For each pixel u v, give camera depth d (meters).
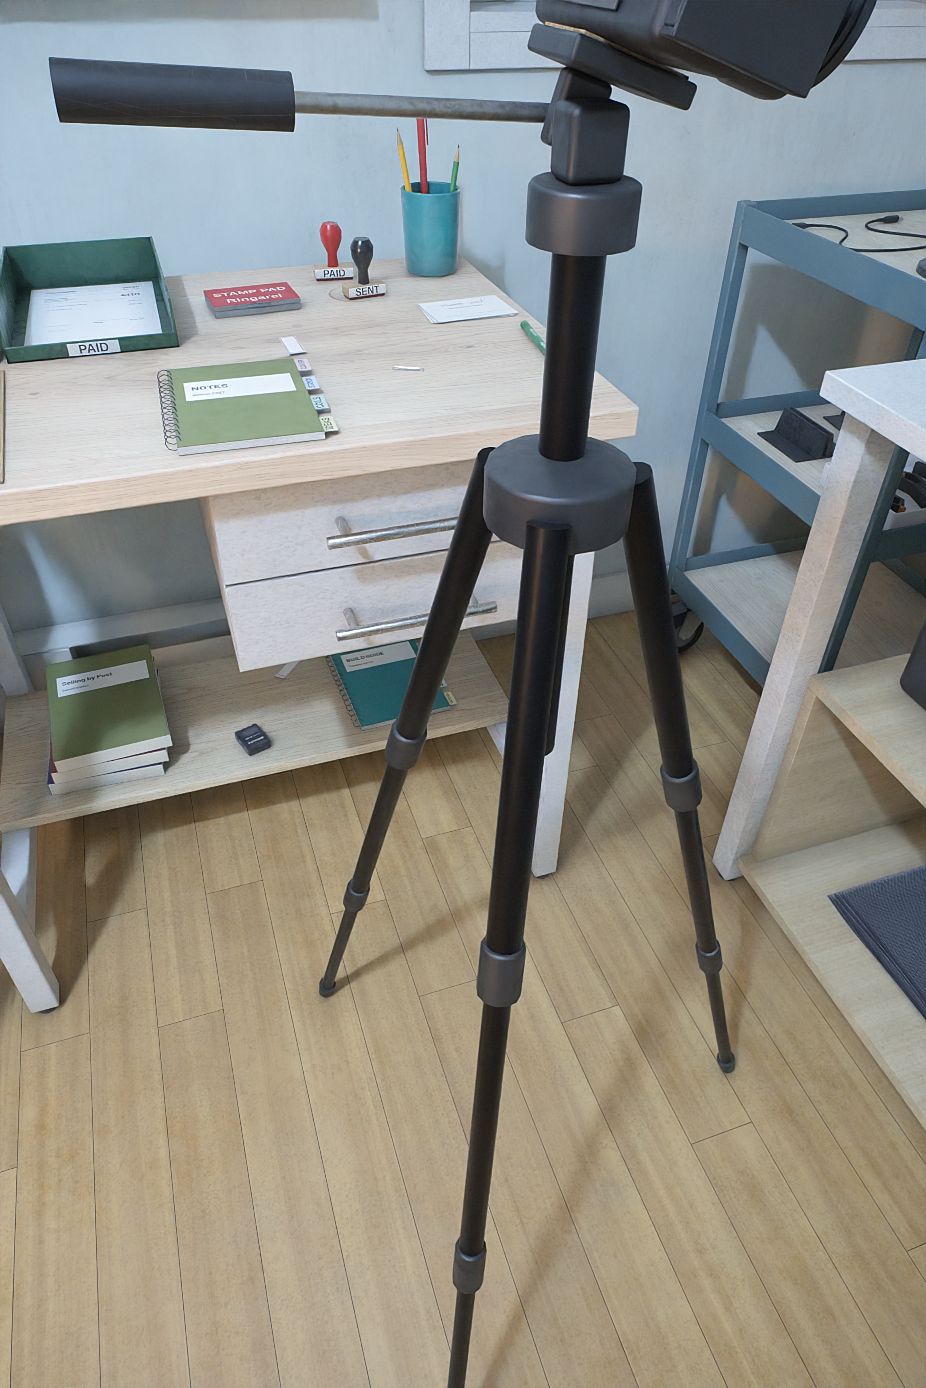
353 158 1.214
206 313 1.045
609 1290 0.952
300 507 0.838
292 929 1.285
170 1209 1.005
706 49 0.319
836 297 1.594
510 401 0.867
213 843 1.402
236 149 1.164
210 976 1.226
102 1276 0.954
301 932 1.282
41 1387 0.882
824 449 1.411
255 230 1.230
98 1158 1.045
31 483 0.728
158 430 0.806
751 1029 1.179
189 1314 0.930
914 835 1.352
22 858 1.178
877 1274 0.967
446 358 0.949
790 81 0.335
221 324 1.018
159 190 1.165
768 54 0.327
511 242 1.351
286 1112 1.088
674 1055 1.151
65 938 1.268
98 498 0.745
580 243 0.401
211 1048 1.148
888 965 1.177
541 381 0.906
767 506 1.850
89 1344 0.909
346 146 1.202
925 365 0.900
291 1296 0.943
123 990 1.208
